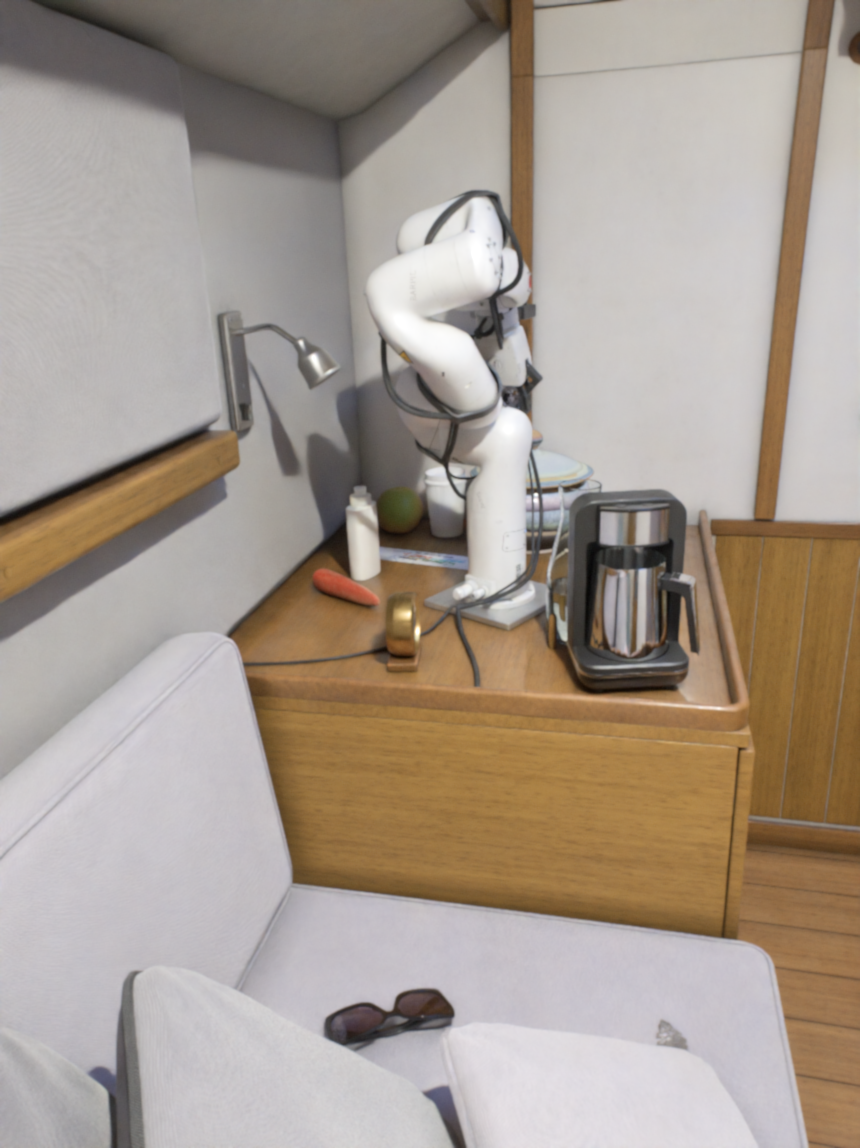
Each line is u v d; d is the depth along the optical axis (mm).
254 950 1150
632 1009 1067
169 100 1034
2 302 775
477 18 1584
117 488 946
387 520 1825
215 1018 709
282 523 1528
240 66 1217
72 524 867
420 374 1221
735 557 1846
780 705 1938
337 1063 781
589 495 1169
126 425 969
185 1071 648
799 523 1791
